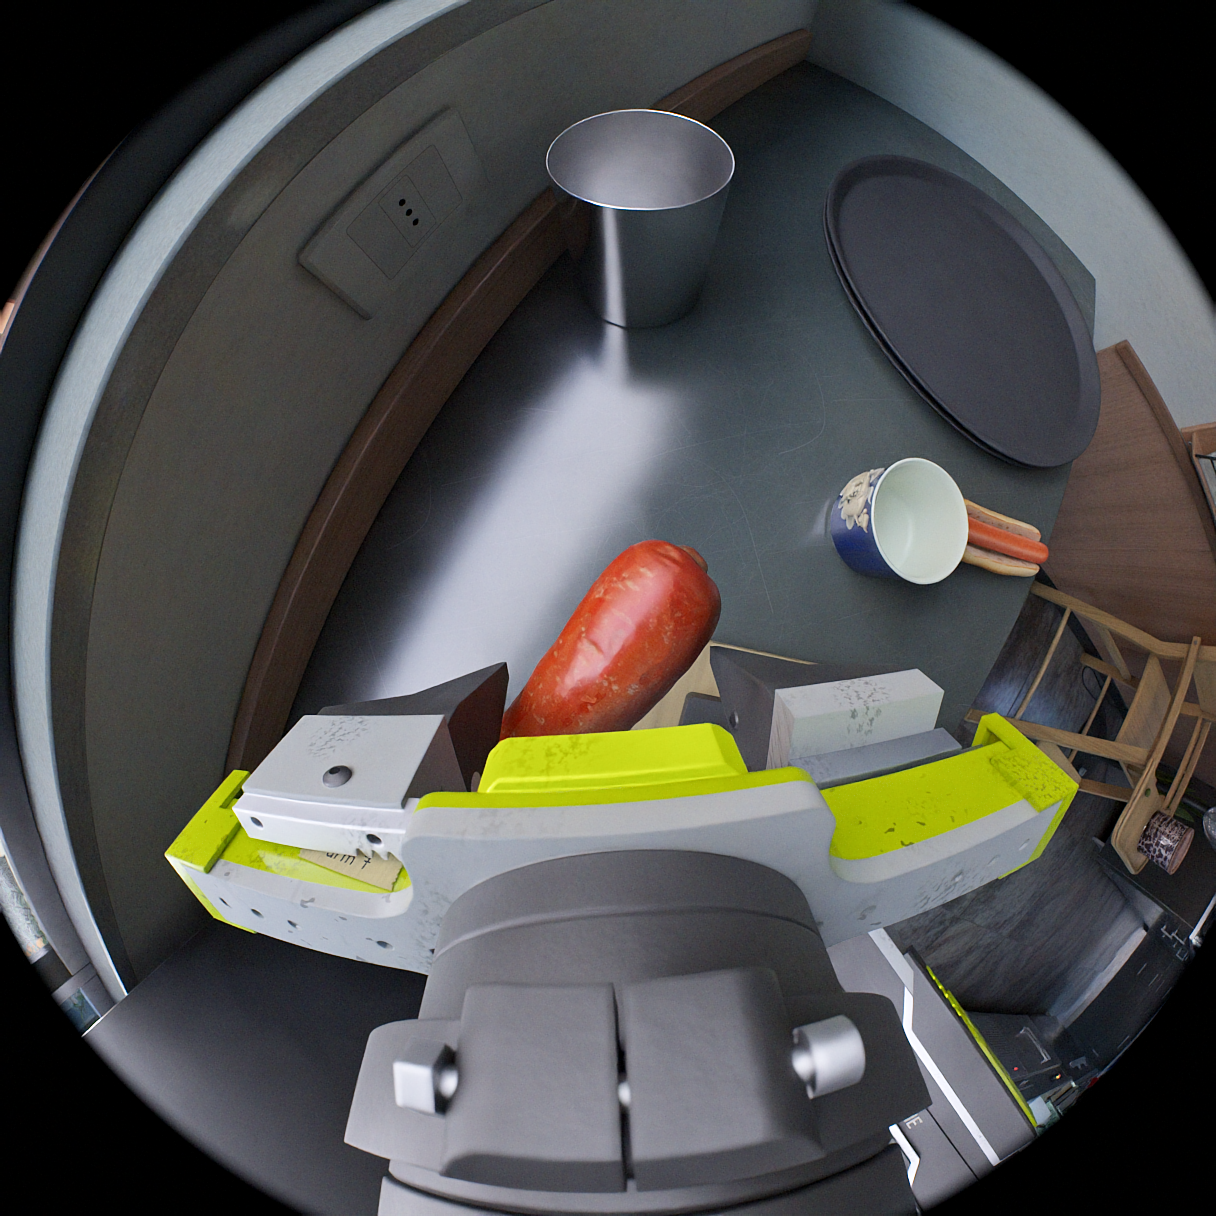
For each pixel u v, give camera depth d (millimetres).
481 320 285
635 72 177
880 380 300
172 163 63
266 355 163
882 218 266
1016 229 237
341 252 151
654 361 310
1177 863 328
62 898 137
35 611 93
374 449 277
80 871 120
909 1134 61
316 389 213
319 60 60
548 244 278
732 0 115
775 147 276
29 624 95
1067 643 1153
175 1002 166
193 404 138
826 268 292
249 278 121
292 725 357
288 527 262
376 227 156
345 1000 319
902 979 116
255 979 264
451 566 333
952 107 198
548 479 323
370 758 76
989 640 314
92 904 128
